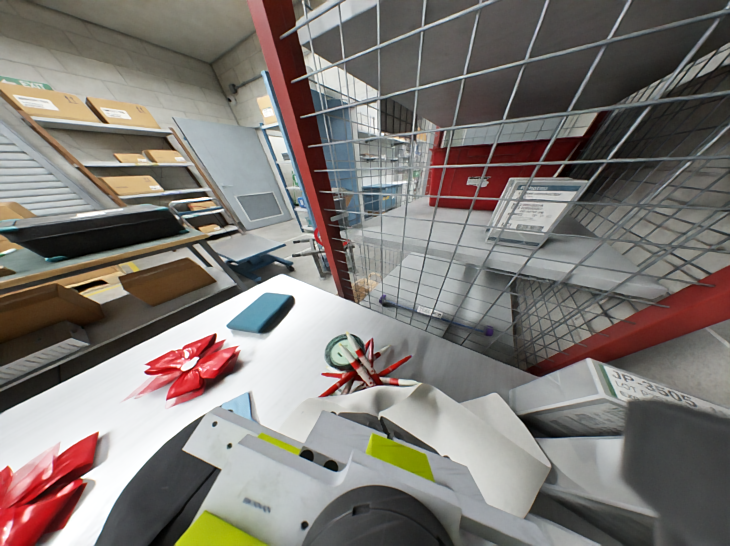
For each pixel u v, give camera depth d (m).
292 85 0.264
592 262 0.278
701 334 0.213
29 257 0.895
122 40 1.923
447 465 0.090
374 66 0.297
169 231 1.114
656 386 0.116
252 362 0.264
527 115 0.635
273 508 0.064
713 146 0.283
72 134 1.879
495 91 0.416
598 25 0.224
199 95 2.505
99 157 2.049
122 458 0.178
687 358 0.216
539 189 0.269
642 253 0.324
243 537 0.060
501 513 0.072
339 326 0.320
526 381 0.229
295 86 0.267
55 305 0.997
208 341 0.279
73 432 0.198
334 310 0.356
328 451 0.079
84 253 0.890
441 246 0.352
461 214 0.577
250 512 0.064
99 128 1.851
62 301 1.011
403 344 0.283
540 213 0.287
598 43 0.132
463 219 0.522
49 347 0.869
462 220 0.513
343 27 0.213
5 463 0.178
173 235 1.149
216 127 2.492
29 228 0.758
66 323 1.004
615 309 0.330
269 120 2.053
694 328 0.202
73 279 1.621
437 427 0.161
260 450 0.072
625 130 0.529
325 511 0.062
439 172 0.600
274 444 0.084
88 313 1.100
